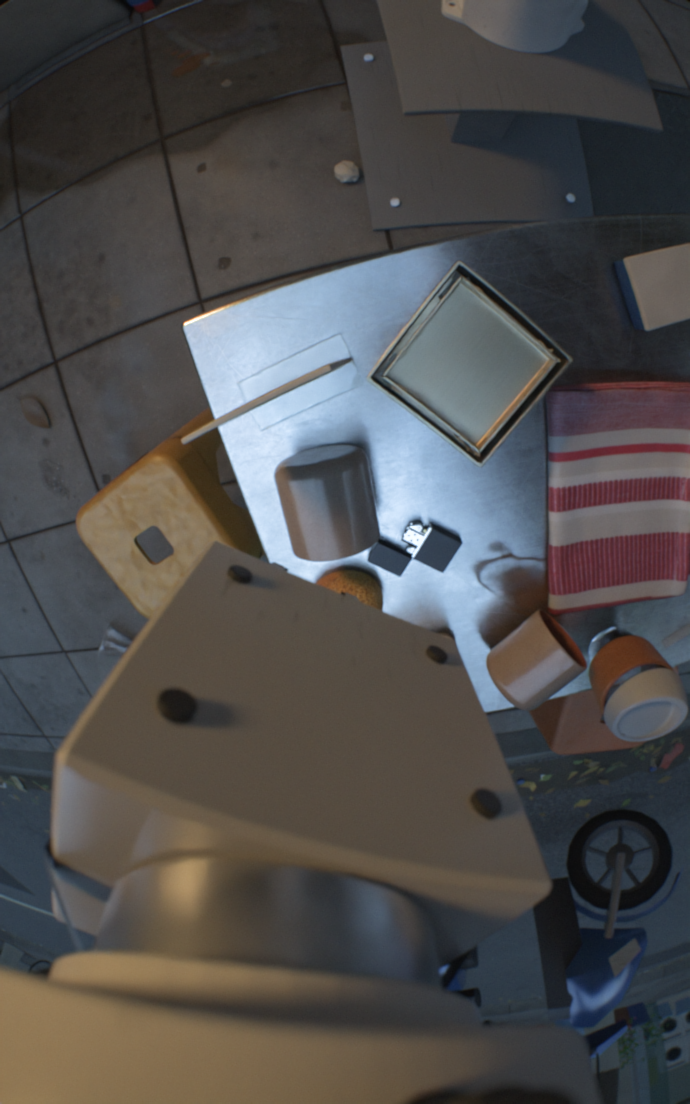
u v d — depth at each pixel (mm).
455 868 57
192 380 913
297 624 101
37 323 856
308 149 678
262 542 461
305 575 474
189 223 756
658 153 585
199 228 761
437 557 439
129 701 59
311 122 649
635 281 292
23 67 481
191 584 95
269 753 64
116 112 622
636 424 364
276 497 437
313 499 351
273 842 51
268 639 91
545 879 60
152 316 850
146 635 74
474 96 349
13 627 1286
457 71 333
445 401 345
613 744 863
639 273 288
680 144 559
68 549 1131
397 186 697
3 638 1316
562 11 212
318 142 670
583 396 348
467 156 654
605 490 395
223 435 413
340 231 757
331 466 344
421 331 322
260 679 78
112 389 928
